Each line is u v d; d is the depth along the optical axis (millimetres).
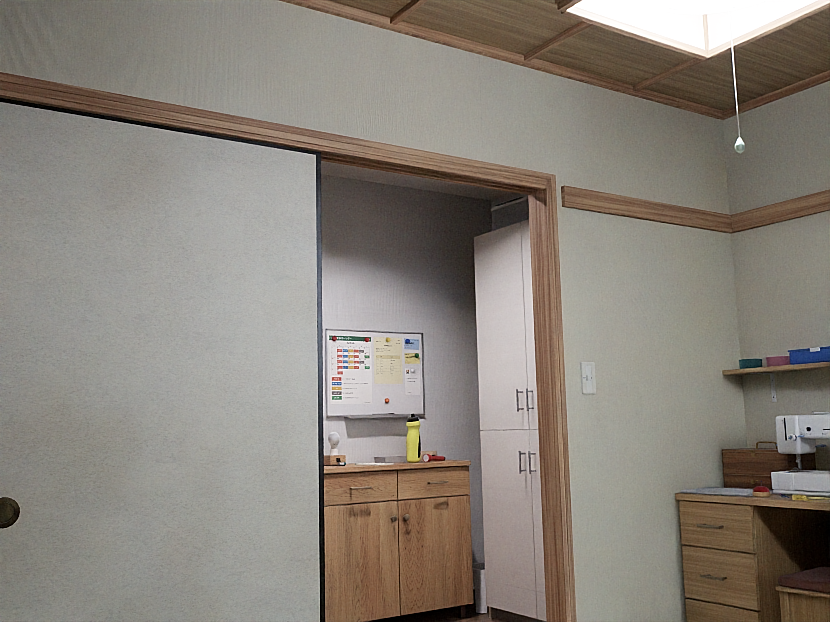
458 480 4437
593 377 3211
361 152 2777
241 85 2575
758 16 1961
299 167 2677
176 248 2428
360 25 2840
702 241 3675
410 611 4185
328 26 2771
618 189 3427
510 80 3179
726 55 3253
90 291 2285
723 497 3168
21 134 2239
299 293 2622
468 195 5148
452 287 5028
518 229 4315
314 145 2687
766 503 3018
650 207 3488
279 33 2669
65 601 2158
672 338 3492
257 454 2484
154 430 2331
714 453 3546
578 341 3203
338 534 4026
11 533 2110
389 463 4267
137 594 2254
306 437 2575
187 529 2347
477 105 3076
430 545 4295
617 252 3378
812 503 2873
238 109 2560
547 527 3107
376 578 4106
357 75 2809
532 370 4169
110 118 2371
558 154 3268
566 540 3045
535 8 2847
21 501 2131
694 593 3264
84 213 2302
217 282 2483
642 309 3416
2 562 2092
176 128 2472
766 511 3125
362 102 2806
